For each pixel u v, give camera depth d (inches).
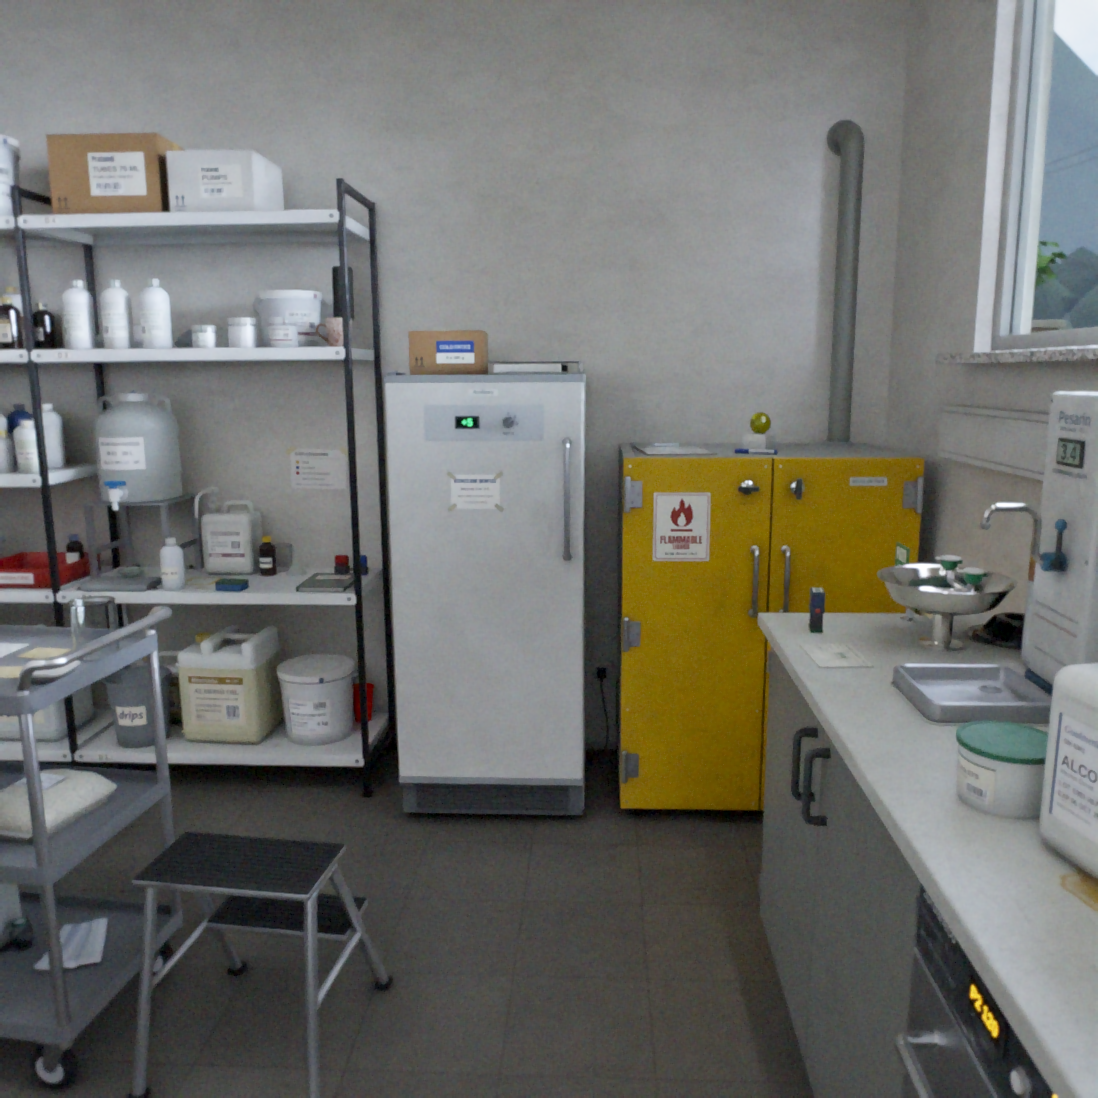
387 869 108.83
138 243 131.11
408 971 90.12
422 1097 74.25
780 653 75.05
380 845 114.40
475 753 117.46
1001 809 45.90
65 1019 72.54
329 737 130.61
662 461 110.27
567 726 116.24
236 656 128.13
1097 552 56.27
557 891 104.05
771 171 126.82
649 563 112.63
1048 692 61.68
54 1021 74.38
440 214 129.84
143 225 114.80
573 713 115.88
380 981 86.96
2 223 115.45
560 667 114.84
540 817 121.48
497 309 131.91
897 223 127.33
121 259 132.94
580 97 126.16
